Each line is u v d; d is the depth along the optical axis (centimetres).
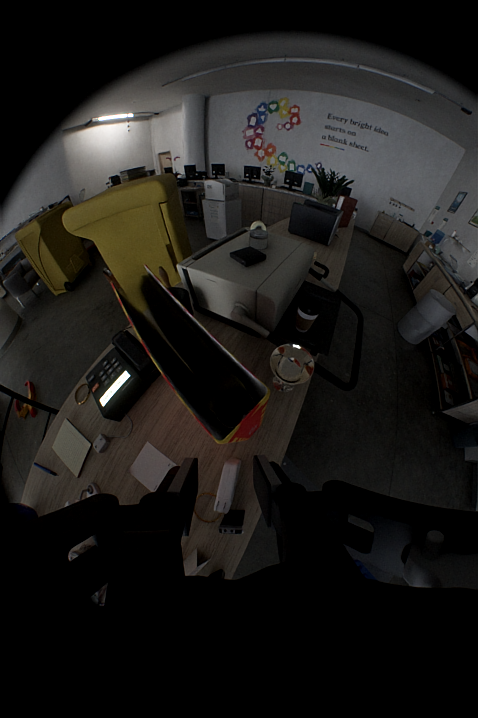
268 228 108.2
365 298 246.7
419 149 235.7
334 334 188.2
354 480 106.8
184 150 361.8
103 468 22.8
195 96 189.1
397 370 176.0
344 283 259.4
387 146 271.6
